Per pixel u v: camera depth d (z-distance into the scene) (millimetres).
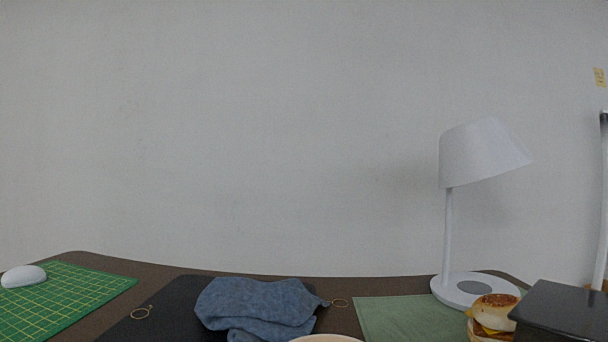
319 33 656
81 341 258
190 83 662
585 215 606
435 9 649
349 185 637
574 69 627
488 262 615
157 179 654
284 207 640
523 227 615
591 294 167
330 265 630
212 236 643
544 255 608
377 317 399
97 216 656
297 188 641
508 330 252
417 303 438
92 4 689
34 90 685
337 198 637
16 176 674
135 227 650
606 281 540
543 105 627
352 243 631
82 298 365
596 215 604
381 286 523
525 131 626
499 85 635
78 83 677
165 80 665
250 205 643
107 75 673
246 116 653
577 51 629
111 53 676
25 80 689
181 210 648
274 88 653
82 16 689
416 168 633
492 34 641
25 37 700
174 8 674
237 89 657
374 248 628
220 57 662
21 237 665
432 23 648
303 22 659
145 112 663
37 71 688
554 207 613
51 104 678
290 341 292
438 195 629
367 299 466
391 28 651
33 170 672
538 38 636
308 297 420
